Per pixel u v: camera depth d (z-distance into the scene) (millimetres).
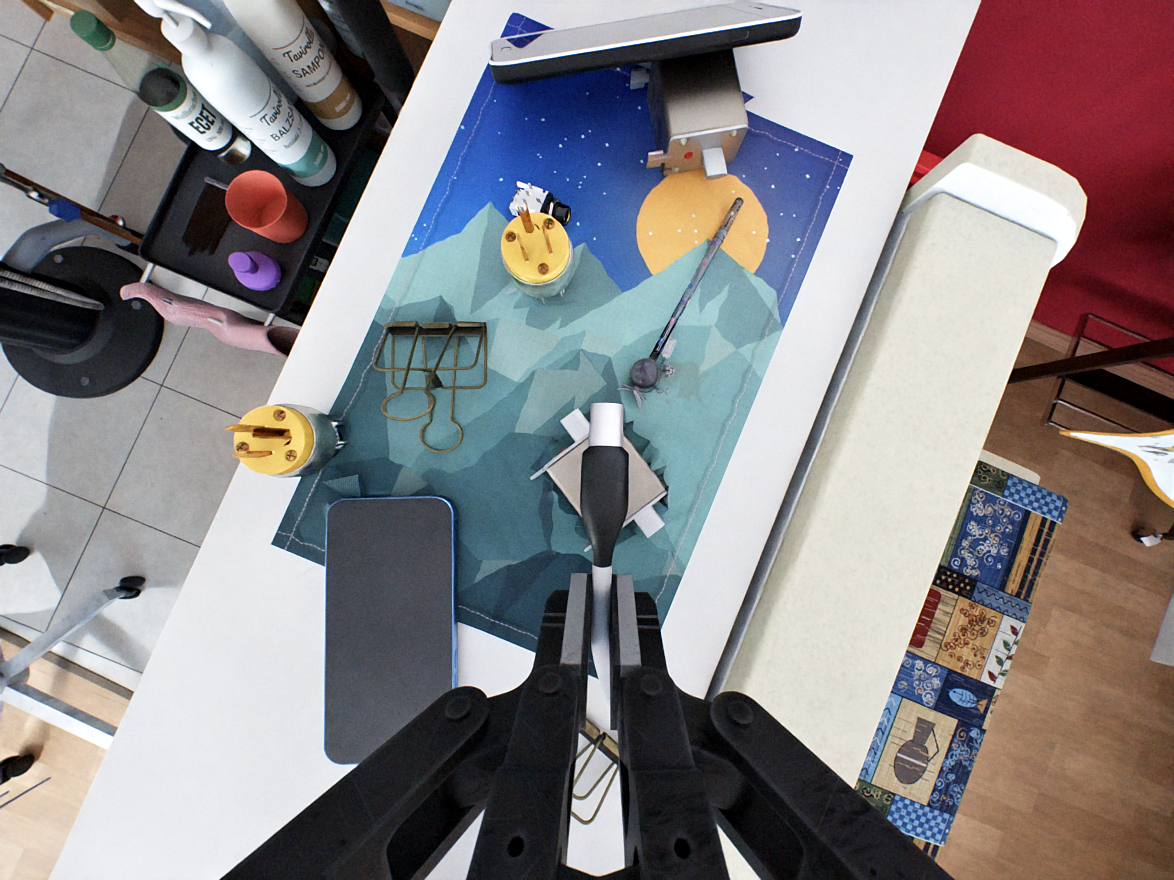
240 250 728
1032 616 1048
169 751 229
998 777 1032
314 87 651
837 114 253
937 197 232
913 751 577
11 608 982
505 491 238
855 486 224
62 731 975
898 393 226
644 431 242
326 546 226
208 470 1005
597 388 242
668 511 241
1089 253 802
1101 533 1061
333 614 225
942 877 61
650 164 233
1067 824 1033
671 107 217
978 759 1032
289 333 770
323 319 240
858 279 249
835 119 253
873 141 253
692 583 240
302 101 740
